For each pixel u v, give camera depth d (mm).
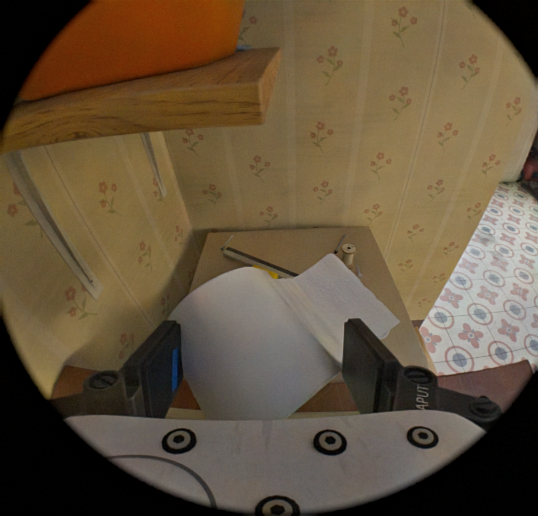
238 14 219
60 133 106
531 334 937
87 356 287
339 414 209
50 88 126
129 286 391
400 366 90
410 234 667
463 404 66
